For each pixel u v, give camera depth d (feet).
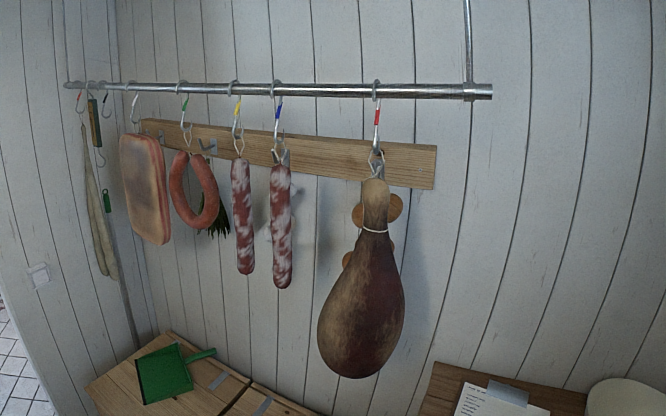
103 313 3.942
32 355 3.052
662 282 0.907
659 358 0.824
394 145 2.103
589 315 1.199
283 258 1.821
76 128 3.851
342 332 1.467
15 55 3.268
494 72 1.701
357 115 2.364
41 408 3.818
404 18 2.061
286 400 2.804
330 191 2.559
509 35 1.615
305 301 2.789
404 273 2.156
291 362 2.952
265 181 2.984
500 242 1.683
